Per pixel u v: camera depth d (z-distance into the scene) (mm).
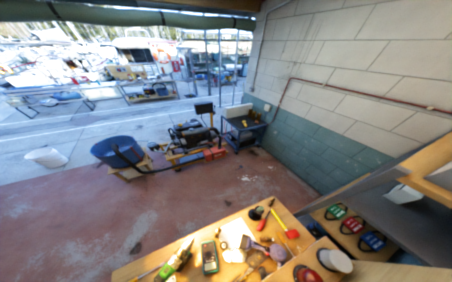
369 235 796
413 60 830
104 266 1244
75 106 4273
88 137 2906
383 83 972
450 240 530
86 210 1654
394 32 850
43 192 1845
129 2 1194
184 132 1730
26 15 985
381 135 1090
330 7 1057
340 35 1070
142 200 1764
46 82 6694
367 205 642
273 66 1720
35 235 1438
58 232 1462
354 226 834
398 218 595
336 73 1187
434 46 755
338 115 1300
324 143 1531
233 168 2225
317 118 1489
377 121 1078
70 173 2113
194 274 700
